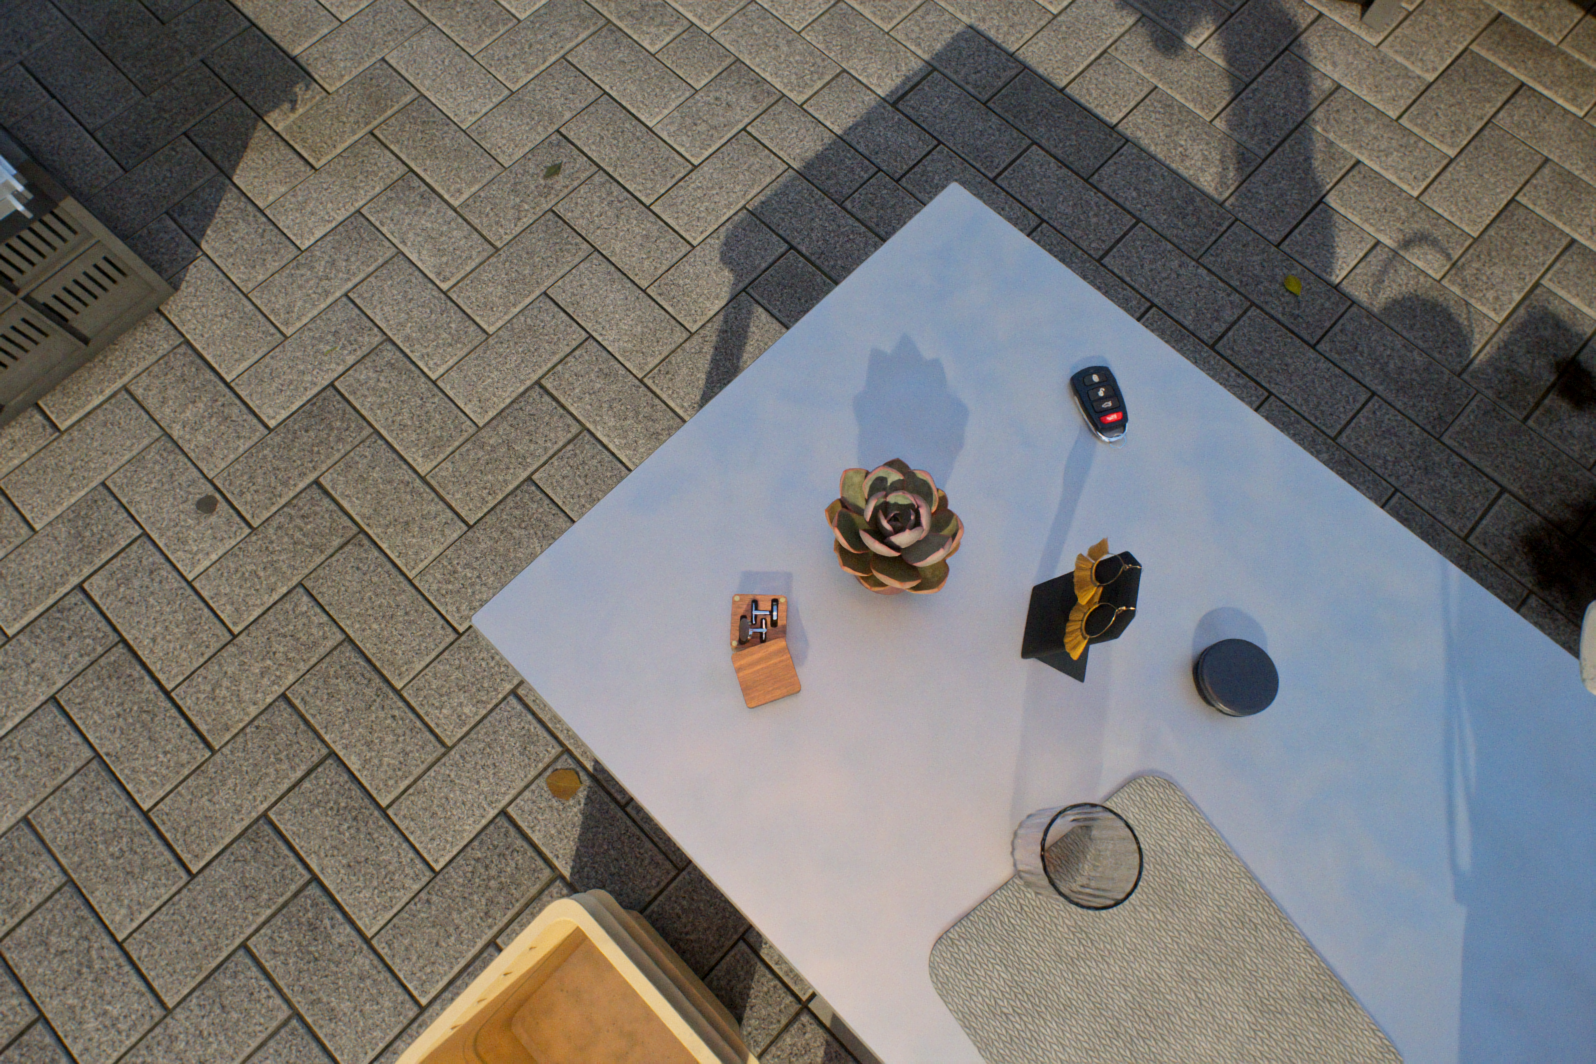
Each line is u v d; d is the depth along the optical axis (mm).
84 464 1356
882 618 749
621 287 1447
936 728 722
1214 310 1434
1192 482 786
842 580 759
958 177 1510
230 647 1269
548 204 1495
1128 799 702
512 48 1594
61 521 1327
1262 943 670
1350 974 667
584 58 1588
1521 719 724
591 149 1529
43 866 1183
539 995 1003
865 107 1555
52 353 1362
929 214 870
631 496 782
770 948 1151
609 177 1513
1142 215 1487
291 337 1420
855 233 1477
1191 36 1599
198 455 1359
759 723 723
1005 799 705
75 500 1342
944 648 742
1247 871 685
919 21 1612
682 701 729
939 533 686
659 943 1080
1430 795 706
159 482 1345
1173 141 1531
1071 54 1588
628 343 1416
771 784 709
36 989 1139
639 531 773
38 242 1244
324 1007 1133
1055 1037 652
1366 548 767
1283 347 1414
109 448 1364
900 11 1618
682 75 1578
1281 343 1417
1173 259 1463
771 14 1623
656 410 1381
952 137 1538
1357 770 712
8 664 1264
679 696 730
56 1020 1128
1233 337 1420
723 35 1602
